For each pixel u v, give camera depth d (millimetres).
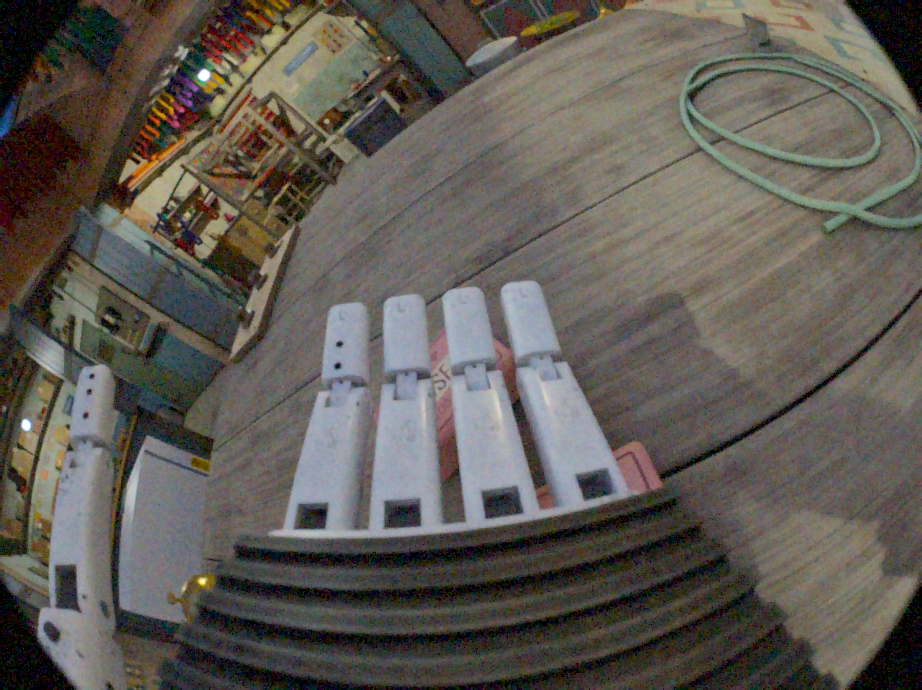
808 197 112
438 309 248
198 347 3111
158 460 599
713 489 103
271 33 2727
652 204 179
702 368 127
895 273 66
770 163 134
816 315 97
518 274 217
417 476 71
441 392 169
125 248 1991
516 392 169
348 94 3558
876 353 70
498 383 93
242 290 3324
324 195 4128
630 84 249
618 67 277
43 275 1365
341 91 3858
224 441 404
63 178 1520
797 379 96
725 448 119
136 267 2172
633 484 101
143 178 2327
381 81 2219
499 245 242
